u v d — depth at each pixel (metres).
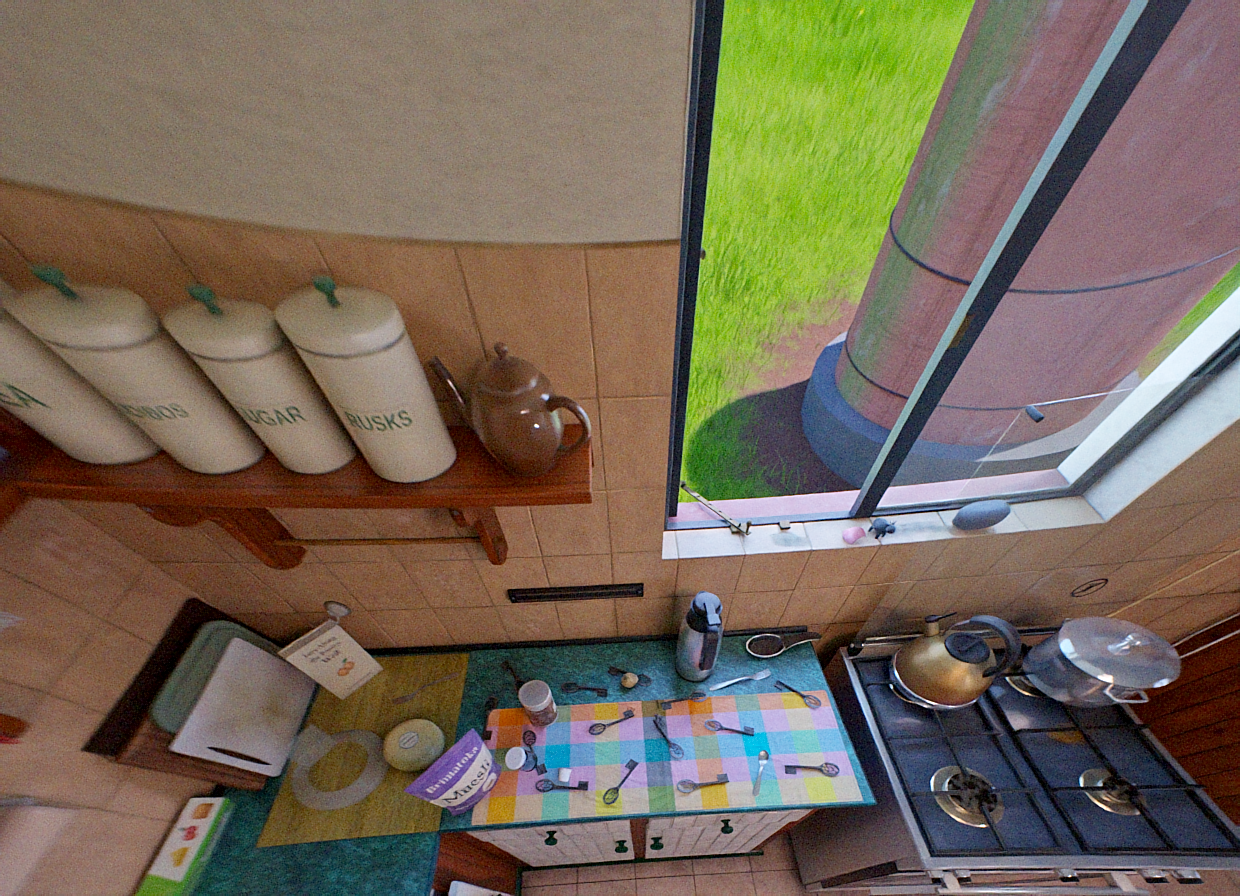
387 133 0.536
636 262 0.614
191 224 0.593
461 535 0.970
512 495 0.678
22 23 0.513
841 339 3.468
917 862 1.057
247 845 1.046
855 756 1.139
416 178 0.558
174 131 0.546
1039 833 1.069
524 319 0.656
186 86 0.525
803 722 1.189
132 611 0.975
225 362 0.578
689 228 0.700
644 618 1.260
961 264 2.316
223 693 1.046
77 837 0.879
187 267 0.623
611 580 1.116
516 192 0.566
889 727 1.208
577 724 1.192
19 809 0.778
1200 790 1.118
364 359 0.559
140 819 0.965
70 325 0.556
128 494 0.670
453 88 0.515
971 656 1.108
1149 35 0.613
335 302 0.562
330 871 1.012
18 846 0.764
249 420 0.637
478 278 0.620
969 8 5.715
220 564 1.022
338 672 1.178
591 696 1.238
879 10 5.525
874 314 2.744
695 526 1.111
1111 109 0.647
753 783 1.102
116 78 0.527
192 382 0.626
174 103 0.533
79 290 0.586
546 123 0.531
